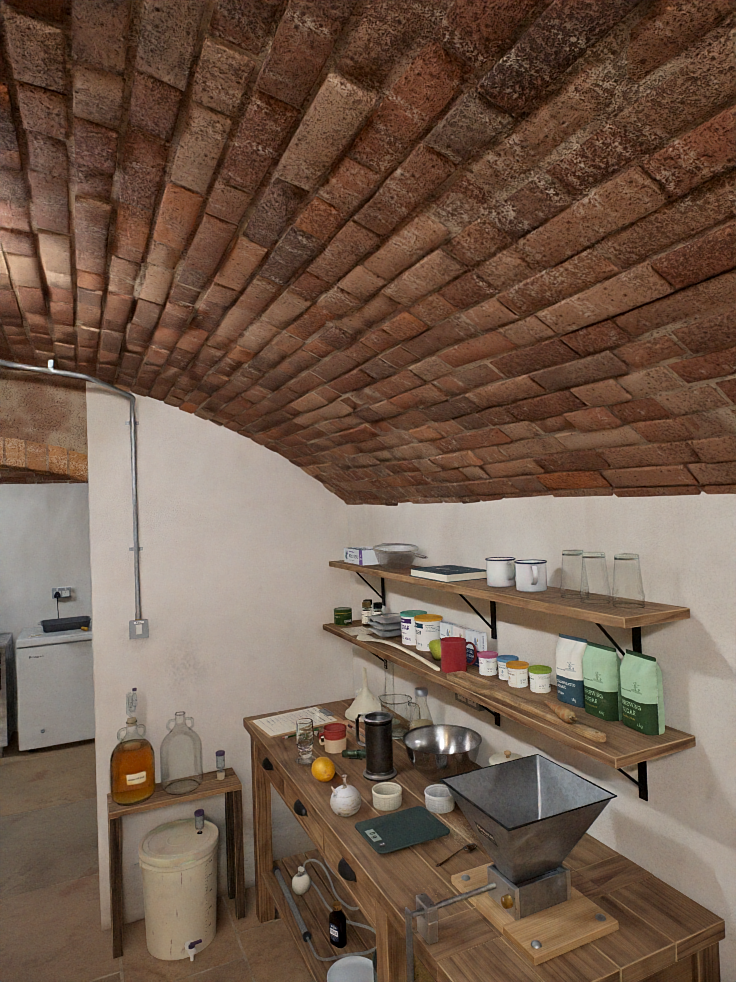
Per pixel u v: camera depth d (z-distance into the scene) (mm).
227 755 2858
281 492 3004
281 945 2496
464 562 2192
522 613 1909
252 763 2673
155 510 2758
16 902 2835
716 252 805
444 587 1925
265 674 2944
